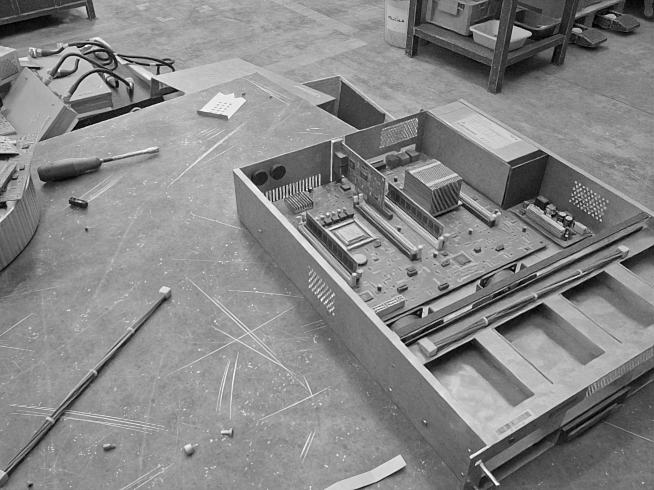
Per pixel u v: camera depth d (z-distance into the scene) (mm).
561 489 639
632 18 3873
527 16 3501
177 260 906
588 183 937
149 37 3780
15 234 894
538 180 1007
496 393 691
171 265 898
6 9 3662
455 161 1059
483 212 974
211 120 1226
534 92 3255
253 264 901
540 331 762
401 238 922
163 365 758
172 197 1026
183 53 3602
